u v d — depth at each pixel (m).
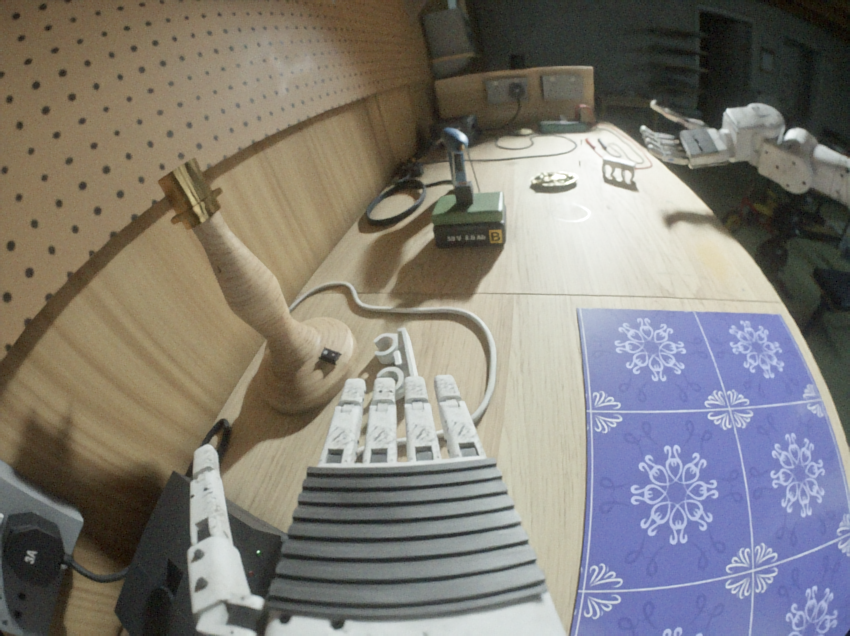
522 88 0.815
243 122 0.273
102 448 0.155
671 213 0.372
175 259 0.242
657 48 2.039
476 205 0.380
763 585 0.062
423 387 0.182
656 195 0.419
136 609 0.083
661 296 0.268
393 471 0.099
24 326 0.090
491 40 2.723
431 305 0.341
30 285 0.095
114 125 0.138
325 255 0.492
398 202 0.588
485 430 0.222
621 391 0.210
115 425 0.173
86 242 0.138
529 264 0.355
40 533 0.057
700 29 2.338
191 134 0.215
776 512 0.091
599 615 0.104
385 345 0.308
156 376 0.222
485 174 0.608
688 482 0.142
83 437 0.140
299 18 0.307
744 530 0.098
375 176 0.640
